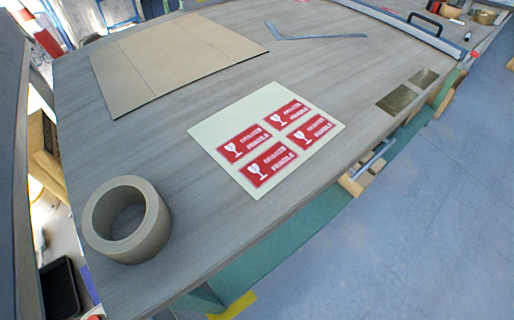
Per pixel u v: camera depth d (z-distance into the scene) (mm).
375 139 400
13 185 275
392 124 425
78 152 376
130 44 629
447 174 1304
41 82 728
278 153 374
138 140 393
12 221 240
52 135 745
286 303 906
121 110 437
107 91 481
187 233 295
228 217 310
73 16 1913
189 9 798
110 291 241
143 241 239
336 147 385
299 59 558
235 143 386
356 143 391
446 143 1470
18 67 487
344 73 525
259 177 346
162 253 277
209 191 334
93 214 255
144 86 485
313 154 376
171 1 3372
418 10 953
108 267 259
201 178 347
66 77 545
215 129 406
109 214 290
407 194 1224
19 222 248
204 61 543
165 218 280
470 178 1282
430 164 1354
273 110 437
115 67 547
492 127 1600
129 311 229
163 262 270
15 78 443
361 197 1219
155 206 264
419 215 1142
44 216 896
